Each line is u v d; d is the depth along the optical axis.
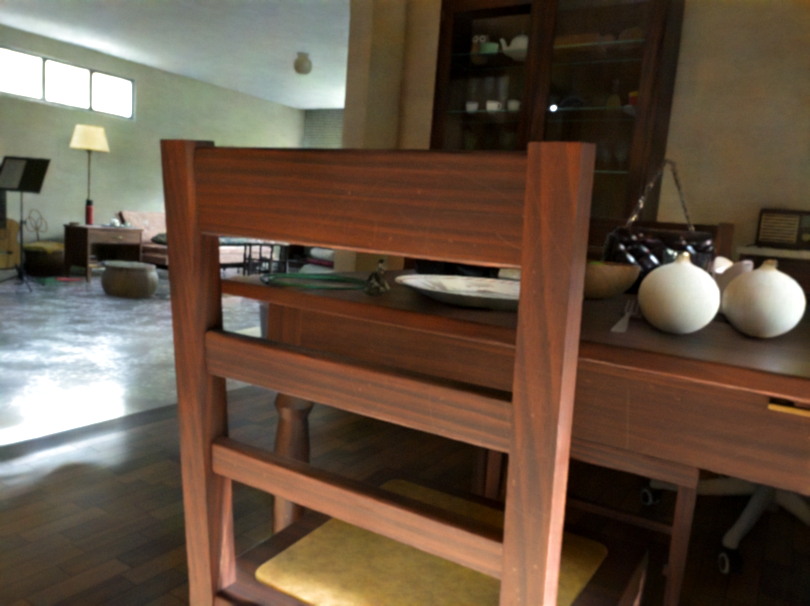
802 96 2.551
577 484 2.188
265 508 1.825
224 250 7.494
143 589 1.398
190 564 0.674
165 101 7.937
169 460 2.109
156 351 3.626
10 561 1.463
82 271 6.877
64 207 7.046
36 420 2.377
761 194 2.652
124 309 4.917
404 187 0.462
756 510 1.778
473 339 0.683
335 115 9.756
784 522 2.016
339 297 0.788
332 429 2.546
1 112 6.376
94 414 2.494
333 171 0.491
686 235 1.137
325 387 0.538
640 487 2.206
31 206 6.747
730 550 1.668
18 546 1.527
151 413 2.561
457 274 1.171
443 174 0.444
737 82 2.670
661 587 1.578
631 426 0.652
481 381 0.741
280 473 0.587
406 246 0.471
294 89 8.402
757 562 1.744
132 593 1.381
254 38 6.056
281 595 0.675
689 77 2.767
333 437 2.455
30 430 2.273
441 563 0.757
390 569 0.735
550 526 0.445
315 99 9.008
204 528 0.649
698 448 0.619
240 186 0.545
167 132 8.022
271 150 0.520
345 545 0.781
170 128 8.051
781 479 0.582
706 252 1.132
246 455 0.607
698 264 1.136
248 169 0.536
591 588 0.737
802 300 0.699
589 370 0.671
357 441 2.433
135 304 5.194
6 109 6.411
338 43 5.991
